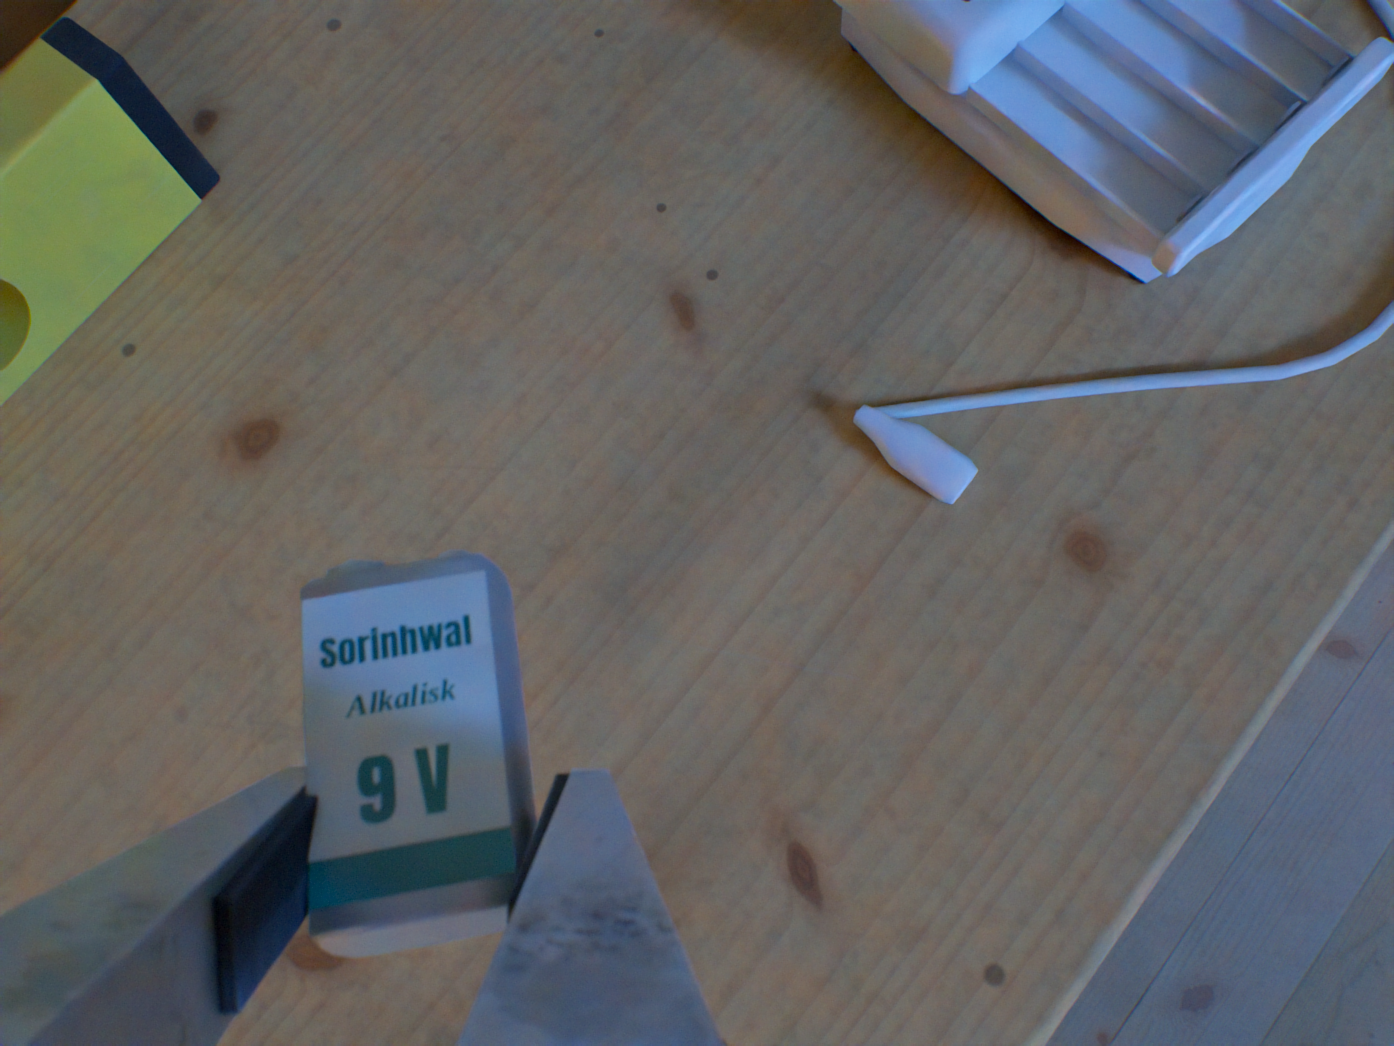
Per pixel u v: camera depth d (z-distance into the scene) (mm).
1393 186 305
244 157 333
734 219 316
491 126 330
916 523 287
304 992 264
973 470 284
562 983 94
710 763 273
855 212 314
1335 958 999
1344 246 301
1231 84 299
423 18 343
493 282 315
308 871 134
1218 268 301
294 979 265
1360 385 289
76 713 288
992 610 279
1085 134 297
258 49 344
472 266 317
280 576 294
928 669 276
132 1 352
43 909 106
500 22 341
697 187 319
